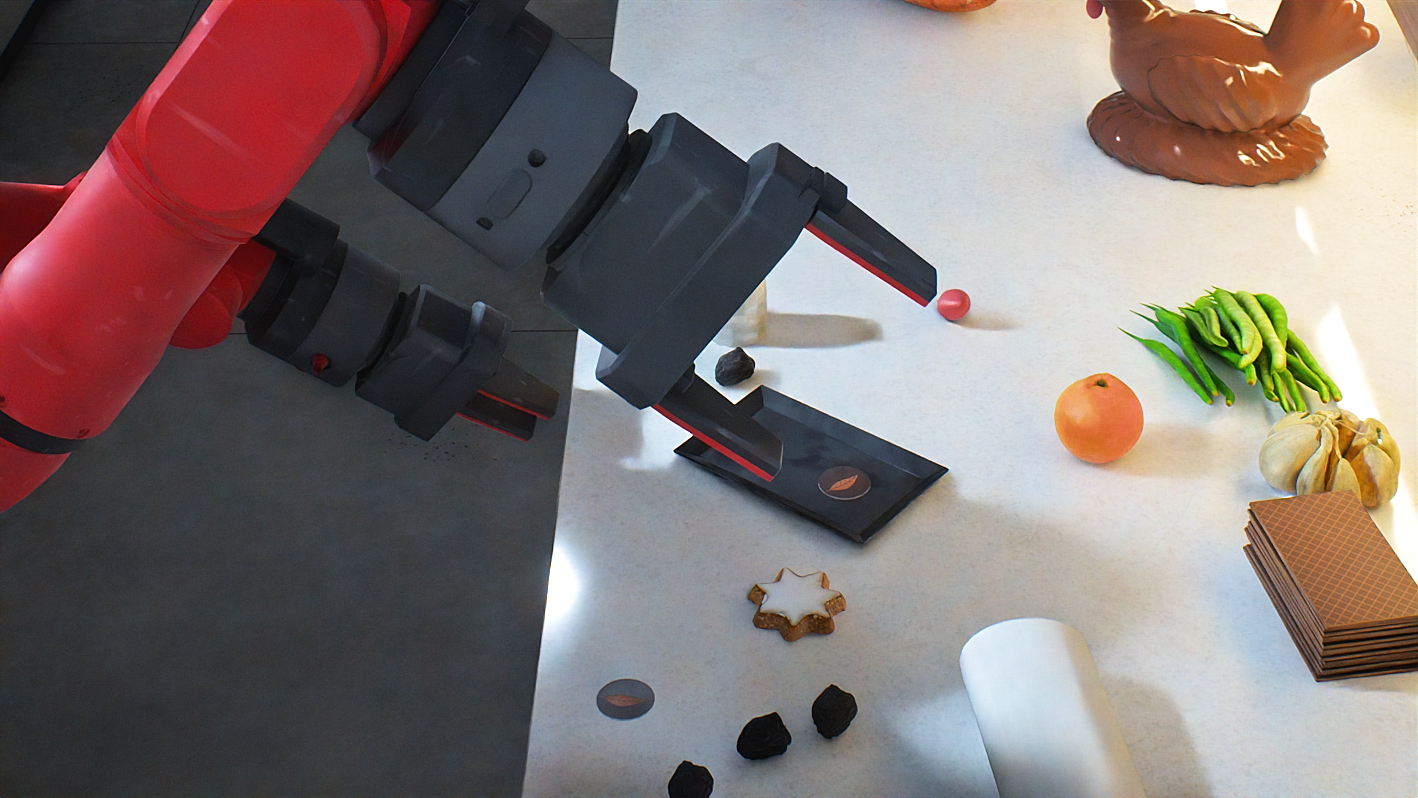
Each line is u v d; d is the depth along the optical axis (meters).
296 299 1.610
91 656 2.860
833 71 2.121
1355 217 1.886
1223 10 2.206
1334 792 1.355
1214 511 1.572
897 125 2.032
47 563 3.012
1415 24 1.550
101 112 4.041
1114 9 1.941
